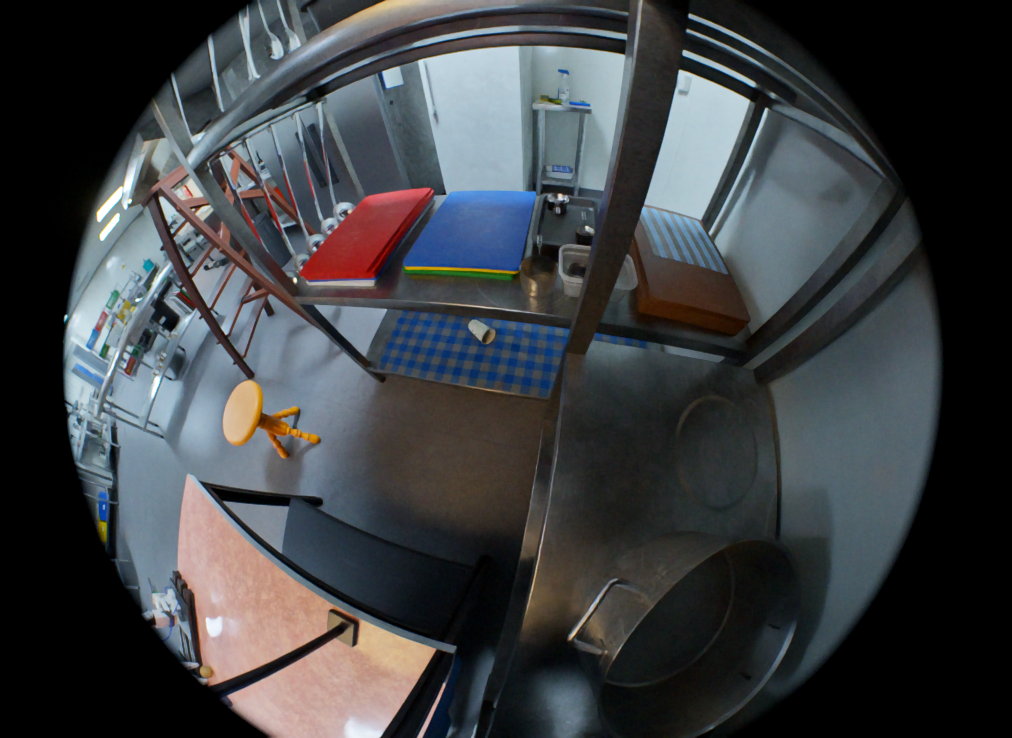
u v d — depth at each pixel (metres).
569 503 0.352
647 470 0.363
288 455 1.077
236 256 0.660
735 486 0.322
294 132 0.946
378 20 0.086
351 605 0.300
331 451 1.091
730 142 0.439
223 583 0.226
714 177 0.586
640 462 0.371
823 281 0.212
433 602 0.603
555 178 1.720
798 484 0.258
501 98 0.975
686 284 0.480
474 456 1.067
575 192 1.719
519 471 1.027
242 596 0.224
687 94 0.569
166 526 0.670
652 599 0.165
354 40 0.102
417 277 0.599
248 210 2.176
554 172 1.670
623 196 0.195
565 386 0.444
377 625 0.254
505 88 0.914
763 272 0.434
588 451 0.388
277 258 1.841
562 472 0.376
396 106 1.020
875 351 0.123
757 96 0.205
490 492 0.991
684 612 0.227
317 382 1.284
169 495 0.824
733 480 0.328
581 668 0.208
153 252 2.301
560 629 0.252
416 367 1.072
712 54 0.120
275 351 1.428
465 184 1.562
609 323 0.501
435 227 0.643
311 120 0.899
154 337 1.451
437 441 1.106
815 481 0.217
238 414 0.724
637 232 0.572
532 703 0.175
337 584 0.609
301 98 0.366
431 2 0.077
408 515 0.950
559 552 0.317
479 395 1.199
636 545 0.307
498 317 0.561
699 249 0.541
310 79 0.226
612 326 0.504
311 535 0.697
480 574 0.641
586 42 0.286
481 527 0.922
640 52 0.077
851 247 0.133
